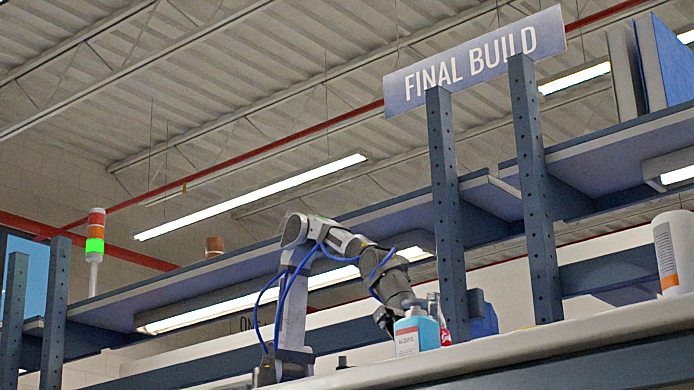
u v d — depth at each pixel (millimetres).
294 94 8522
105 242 9559
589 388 1305
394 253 1921
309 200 10692
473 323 2647
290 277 2114
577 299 6621
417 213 2845
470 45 4552
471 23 7702
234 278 3308
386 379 1462
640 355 1275
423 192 2791
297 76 8340
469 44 4557
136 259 9062
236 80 8371
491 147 9655
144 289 3417
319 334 2881
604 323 1275
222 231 10801
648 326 1241
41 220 9075
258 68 8240
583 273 2421
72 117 8961
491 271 7092
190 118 8981
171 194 9163
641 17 7683
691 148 2494
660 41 2535
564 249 6784
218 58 8128
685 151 2502
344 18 7582
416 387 1470
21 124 7841
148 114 8891
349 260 1936
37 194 9120
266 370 1670
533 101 2618
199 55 8045
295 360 2070
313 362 2098
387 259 1881
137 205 9990
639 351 1277
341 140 9523
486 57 4476
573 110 9108
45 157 9300
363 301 7729
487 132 9250
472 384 1414
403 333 1573
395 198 2847
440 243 2631
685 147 2505
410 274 11335
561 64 8284
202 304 3431
